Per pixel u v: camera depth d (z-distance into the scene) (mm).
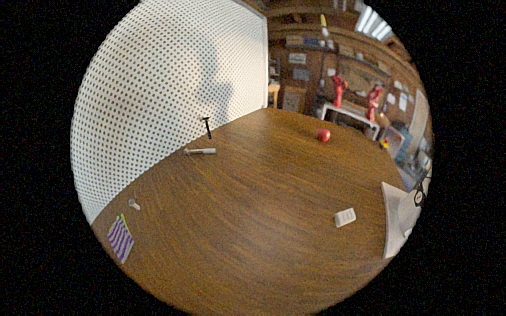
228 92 558
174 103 333
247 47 508
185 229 153
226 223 182
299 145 421
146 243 78
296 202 220
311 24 968
